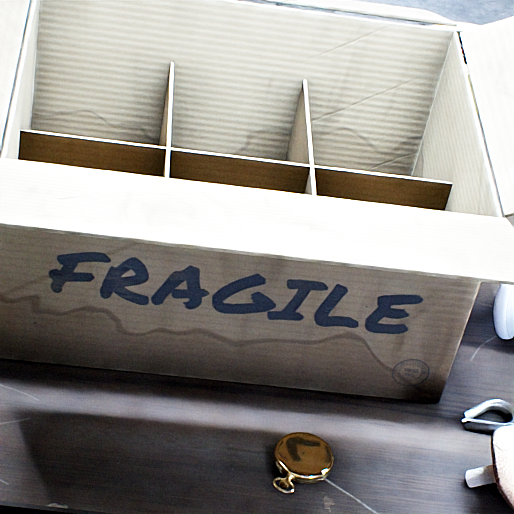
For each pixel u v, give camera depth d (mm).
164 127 1287
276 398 1182
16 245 1088
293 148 1337
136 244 1090
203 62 1309
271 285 1120
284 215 1002
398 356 1173
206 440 1133
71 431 1117
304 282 1118
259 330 1151
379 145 1374
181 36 1291
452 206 1226
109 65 1309
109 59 1305
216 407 1163
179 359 1169
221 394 1175
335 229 989
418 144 1374
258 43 1298
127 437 1122
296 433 1141
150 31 1287
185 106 1340
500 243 1015
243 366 1176
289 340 1159
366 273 1114
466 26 1608
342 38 1296
